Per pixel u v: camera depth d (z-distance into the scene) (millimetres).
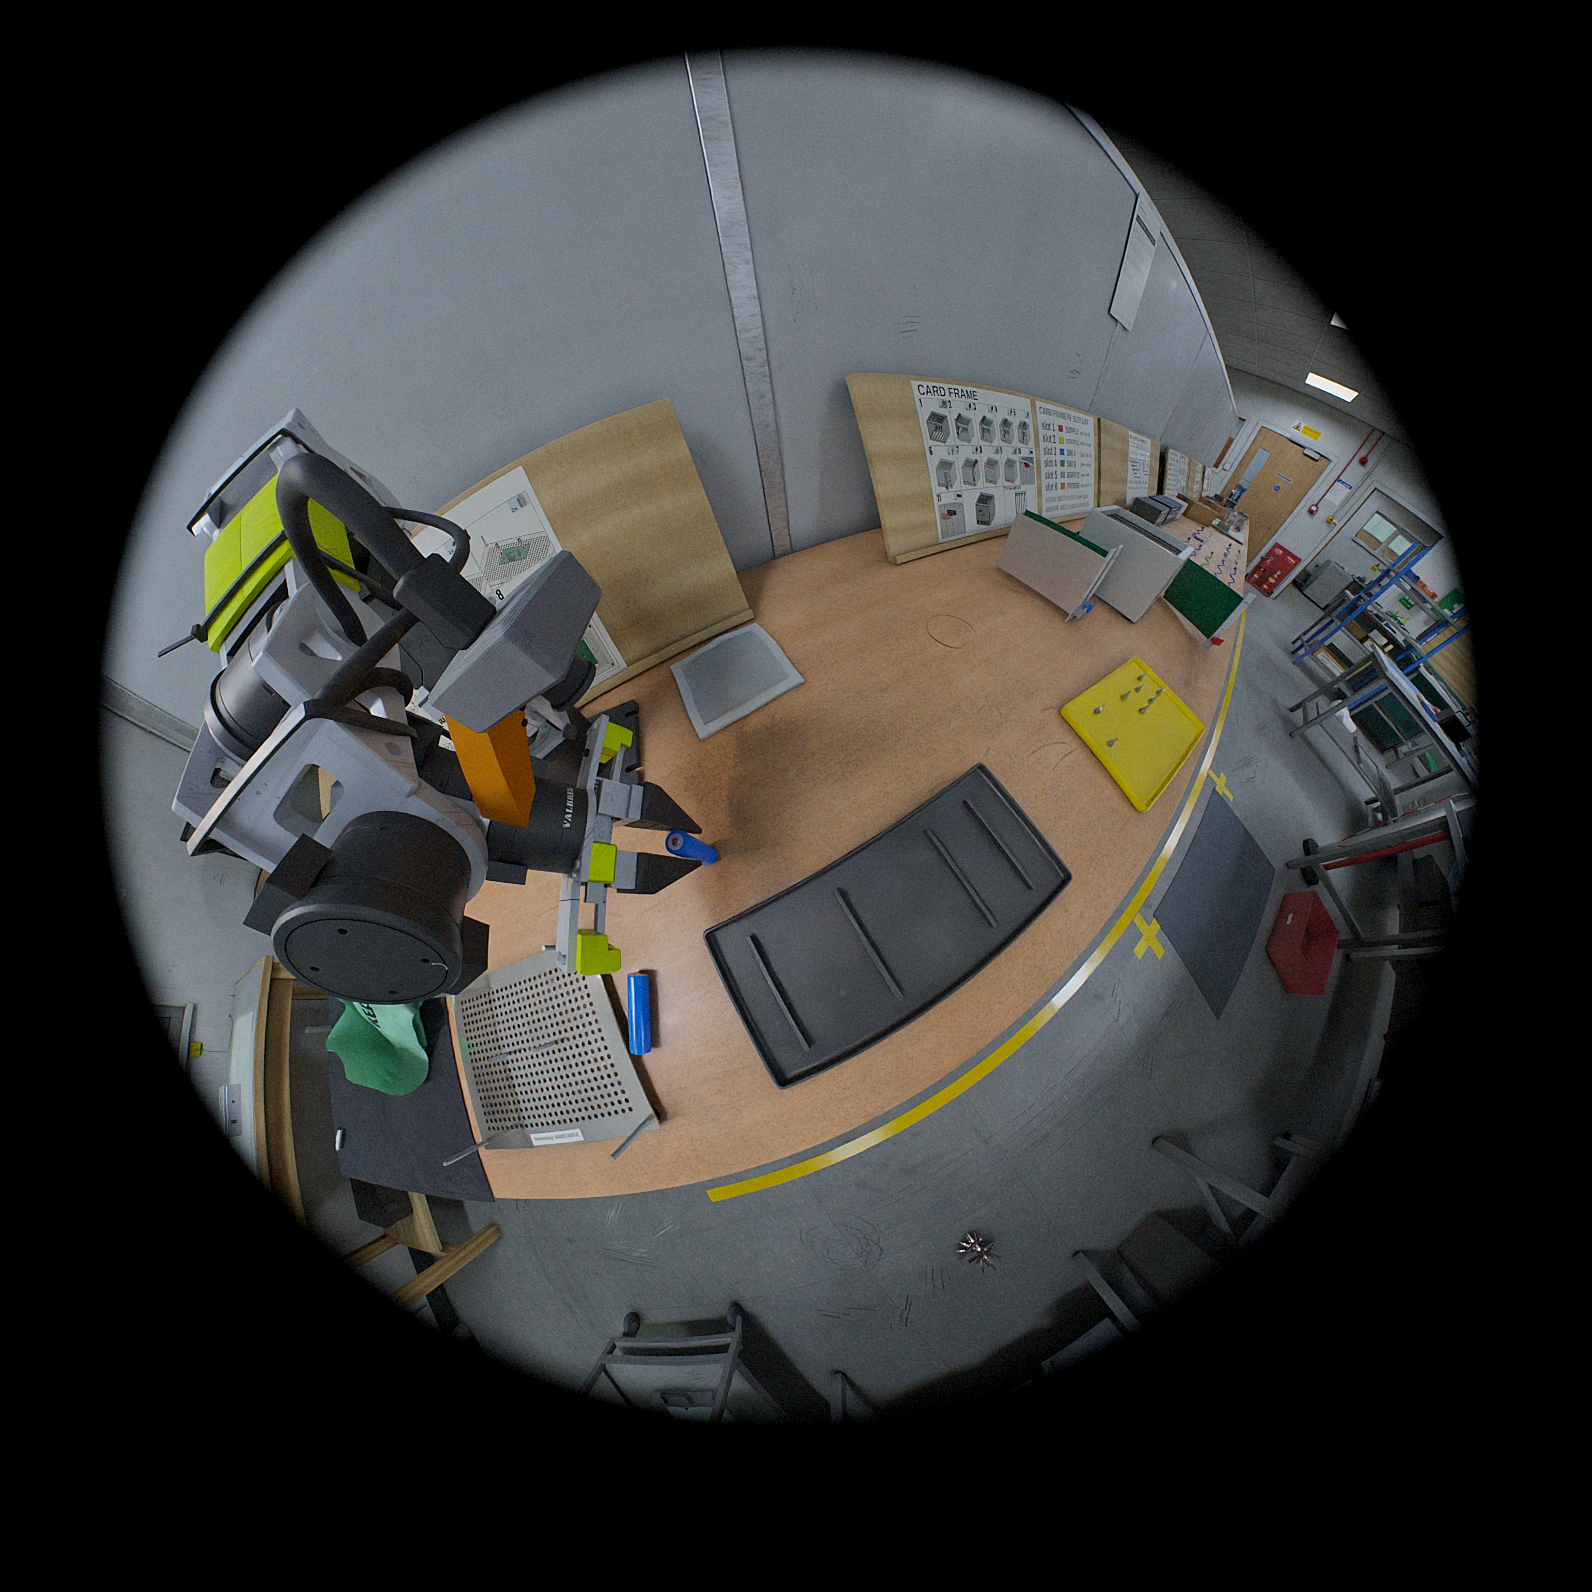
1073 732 263
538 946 216
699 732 319
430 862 61
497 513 225
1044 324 241
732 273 148
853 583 441
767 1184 446
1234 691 1029
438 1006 171
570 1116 125
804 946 204
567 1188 89
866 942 194
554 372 170
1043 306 209
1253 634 1251
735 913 226
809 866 239
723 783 289
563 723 250
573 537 280
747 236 115
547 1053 155
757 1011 181
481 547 234
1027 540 343
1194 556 483
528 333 124
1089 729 258
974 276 175
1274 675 996
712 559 362
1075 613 331
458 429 156
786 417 328
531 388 170
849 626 386
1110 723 257
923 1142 477
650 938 219
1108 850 196
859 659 352
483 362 122
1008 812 233
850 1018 171
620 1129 123
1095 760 242
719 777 293
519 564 265
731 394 276
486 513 219
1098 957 660
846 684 334
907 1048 155
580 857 134
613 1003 189
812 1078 151
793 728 312
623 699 370
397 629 55
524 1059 149
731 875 243
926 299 209
